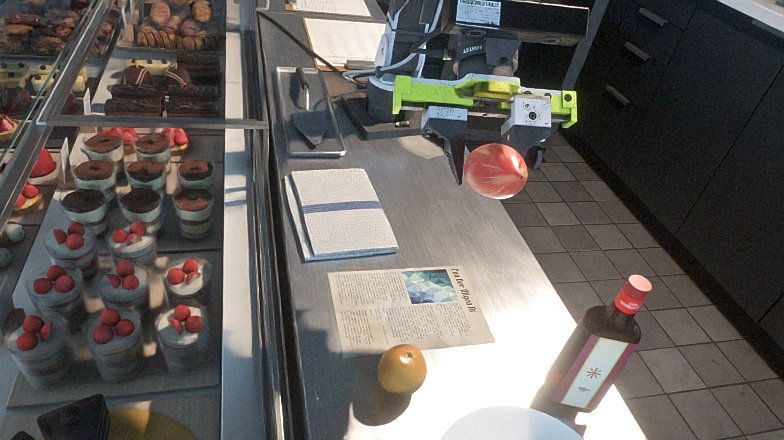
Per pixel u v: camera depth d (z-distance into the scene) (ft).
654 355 5.591
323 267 2.175
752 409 5.235
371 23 4.512
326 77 3.583
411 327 1.994
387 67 2.872
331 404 1.700
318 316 1.971
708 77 6.233
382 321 1.996
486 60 1.699
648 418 4.968
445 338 1.977
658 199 7.030
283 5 4.575
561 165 8.454
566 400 1.767
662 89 6.914
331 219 2.352
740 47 5.827
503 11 1.476
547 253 6.667
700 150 6.368
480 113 1.753
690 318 6.124
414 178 2.787
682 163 6.632
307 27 4.216
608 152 7.959
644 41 7.197
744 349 5.860
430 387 1.804
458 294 2.166
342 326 1.949
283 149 2.815
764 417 5.181
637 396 5.149
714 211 6.202
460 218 2.574
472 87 1.717
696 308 6.271
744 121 5.804
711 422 5.037
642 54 7.161
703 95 6.307
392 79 3.015
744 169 5.819
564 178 8.155
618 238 7.139
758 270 5.692
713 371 5.545
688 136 6.533
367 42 4.157
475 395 1.806
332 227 2.311
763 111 5.590
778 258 5.476
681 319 6.088
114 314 2.131
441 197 2.688
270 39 3.949
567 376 1.700
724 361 5.679
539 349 2.007
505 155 1.511
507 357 1.954
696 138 6.419
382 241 2.295
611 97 7.863
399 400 1.748
